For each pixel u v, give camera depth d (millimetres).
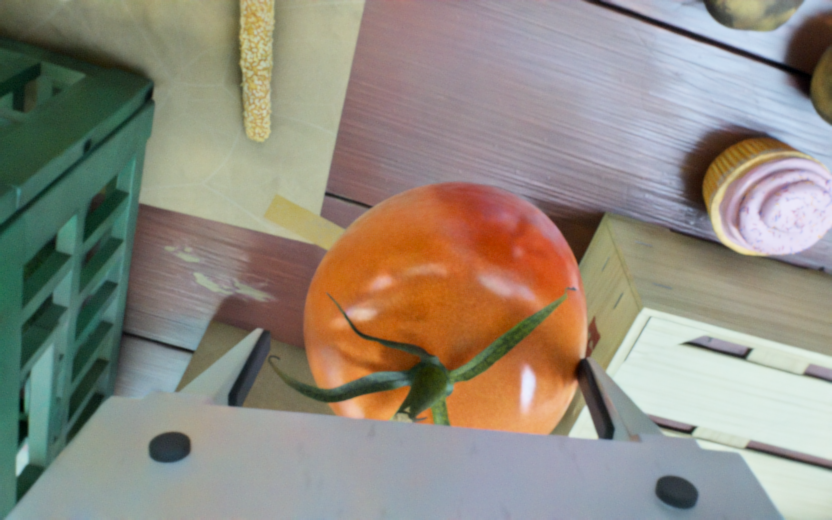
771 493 522
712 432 498
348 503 98
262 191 420
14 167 271
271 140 402
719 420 487
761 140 380
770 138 384
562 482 106
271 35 364
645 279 354
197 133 403
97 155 322
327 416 118
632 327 337
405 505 99
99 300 414
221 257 447
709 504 104
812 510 530
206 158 411
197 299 465
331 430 114
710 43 363
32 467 388
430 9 360
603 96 379
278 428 113
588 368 175
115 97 346
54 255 334
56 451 412
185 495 97
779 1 307
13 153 279
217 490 98
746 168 362
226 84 386
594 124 387
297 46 373
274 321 472
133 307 472
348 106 389
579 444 116
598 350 369
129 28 373
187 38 374
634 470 110
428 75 378
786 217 350
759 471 511
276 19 366
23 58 356
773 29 325
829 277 423
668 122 385
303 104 390
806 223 353
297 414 118
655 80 373
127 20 371
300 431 113
